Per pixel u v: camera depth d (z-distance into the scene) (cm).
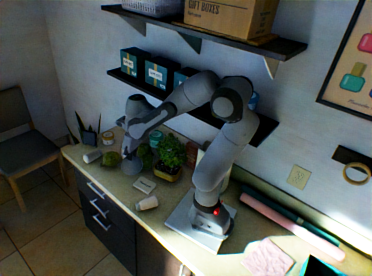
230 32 90.0
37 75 239.0
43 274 177.4
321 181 113.4
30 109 247.4
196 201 110.8
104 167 145.6
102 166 146.2
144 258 145.2
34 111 251.4
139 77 144.6
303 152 113.6
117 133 174.6
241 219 123.3
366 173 98.1
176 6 118.1
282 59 80.7
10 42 210.6
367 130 93.7
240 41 88.9
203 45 126.3
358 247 112.2
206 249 108.6
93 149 158.2
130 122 98.2
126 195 129.9
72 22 197.0
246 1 82.0
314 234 114.4
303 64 99.3
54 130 278.0
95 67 200.6
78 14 187.4
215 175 92.0
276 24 100.1
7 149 212.1
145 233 130.6
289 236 117.6
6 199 227.2
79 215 219.6
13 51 215.1
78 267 183.3
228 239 113.7
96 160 150.0
